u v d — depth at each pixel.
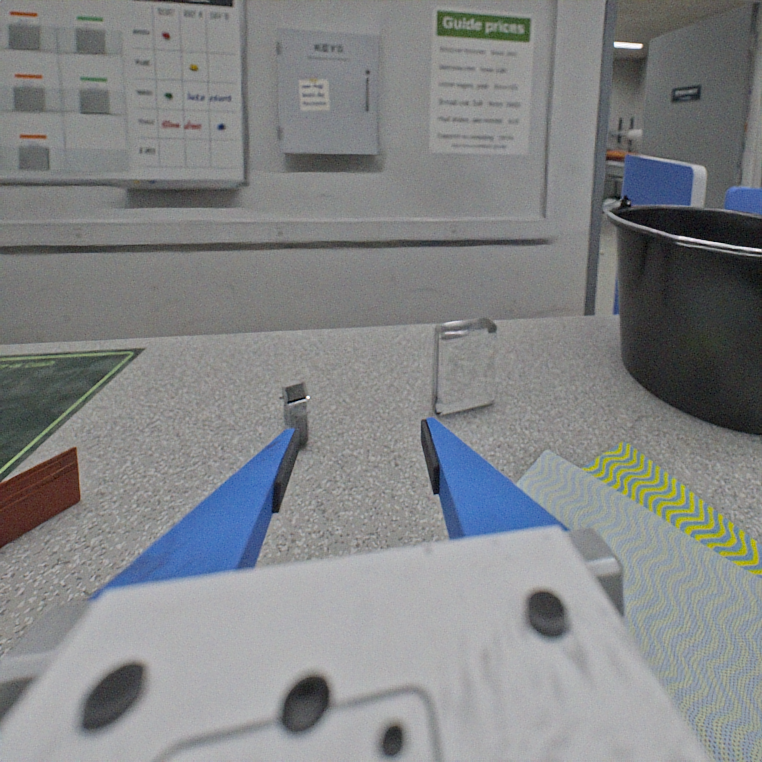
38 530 0.339
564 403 0.520
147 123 1.680
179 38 1.665
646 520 0.362
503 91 1.927
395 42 1.823
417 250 1.947
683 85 2.777
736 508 0.380
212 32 1.683
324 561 0.064
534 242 2.044
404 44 1.831
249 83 1.741
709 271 0.461
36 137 1.617
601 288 3.298
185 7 1.656
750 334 0.453
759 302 0.443
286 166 1.804
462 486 0.109
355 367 0.583
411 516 0.362
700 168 1.010
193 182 1.730
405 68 1.843
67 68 1.611
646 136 3.185
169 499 0.370
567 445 0.450
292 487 0.387
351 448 0.436
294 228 1.799
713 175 2.497
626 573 0.318
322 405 0.501
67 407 0.483
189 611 0.056
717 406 0.483
